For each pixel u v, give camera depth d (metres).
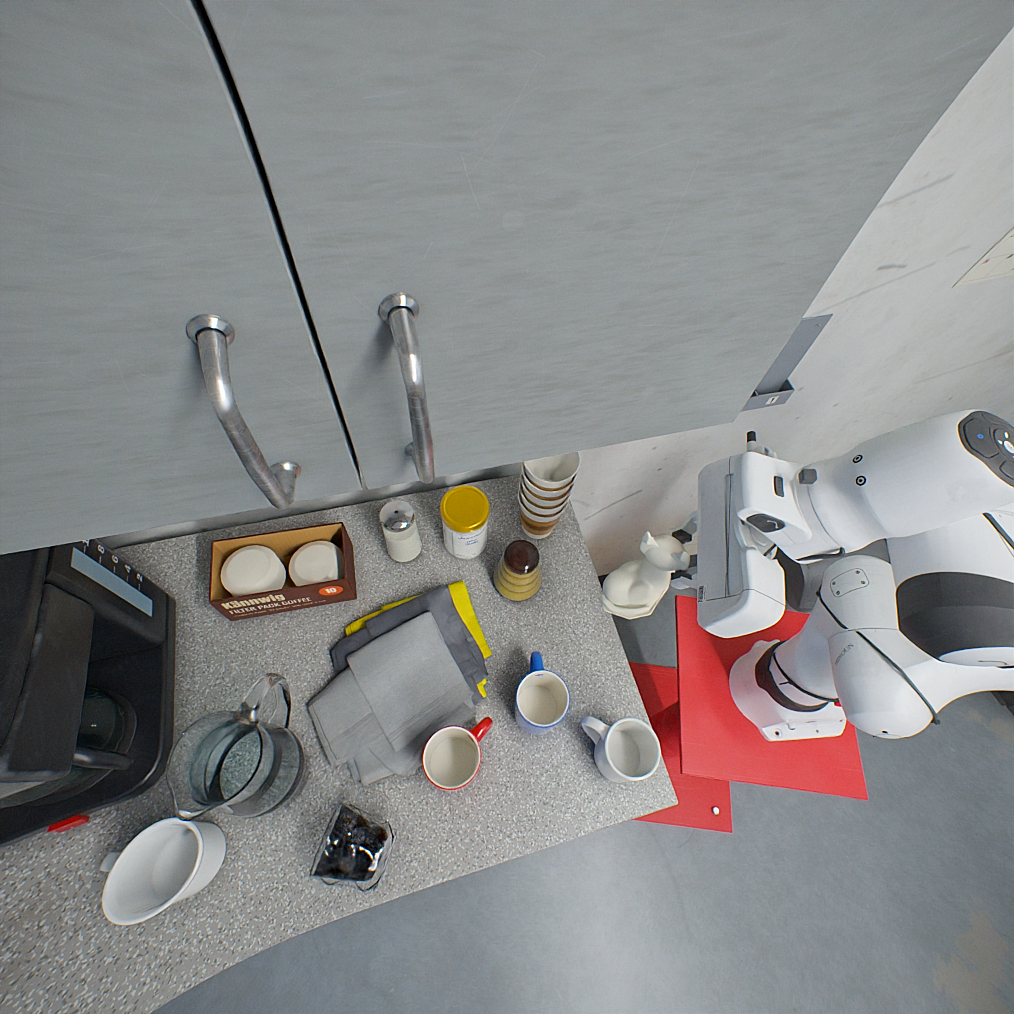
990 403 1.522
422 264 0.283
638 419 0.461
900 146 0.303
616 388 0.416
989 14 0.268
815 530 0.501
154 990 0.719
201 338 0.276
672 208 0.295
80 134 0.208
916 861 1.666
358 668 0.864
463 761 0.849
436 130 0.232
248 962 1.432
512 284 0.309
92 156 0.213
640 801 0.849
